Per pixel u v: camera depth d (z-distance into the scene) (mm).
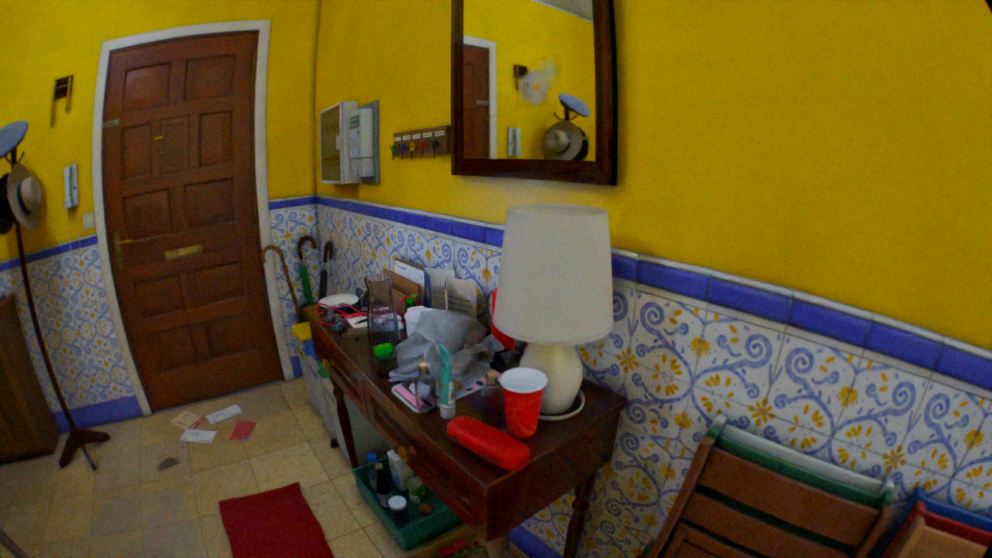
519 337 671
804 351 507
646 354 759
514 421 681
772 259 545
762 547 462
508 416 689
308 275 2335
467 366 883
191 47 1528
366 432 1652
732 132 555
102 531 824
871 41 309
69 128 1127
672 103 627
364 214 1687
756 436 572
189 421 1781
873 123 356
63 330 1290
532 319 655
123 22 1157
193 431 1704
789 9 403
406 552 1223
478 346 960
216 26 1573
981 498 182
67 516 770
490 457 610
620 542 874
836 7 334
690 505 586
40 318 1157
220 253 1961
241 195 1975
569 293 637
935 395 298
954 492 230
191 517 1146
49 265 1185
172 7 1345
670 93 625
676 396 715
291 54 1937
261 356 2231
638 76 664
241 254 2046
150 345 1745
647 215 718
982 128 189
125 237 1547
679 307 688
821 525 389
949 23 179
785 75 454
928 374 313
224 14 1585
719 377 639
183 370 1898
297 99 2045
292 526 1257
